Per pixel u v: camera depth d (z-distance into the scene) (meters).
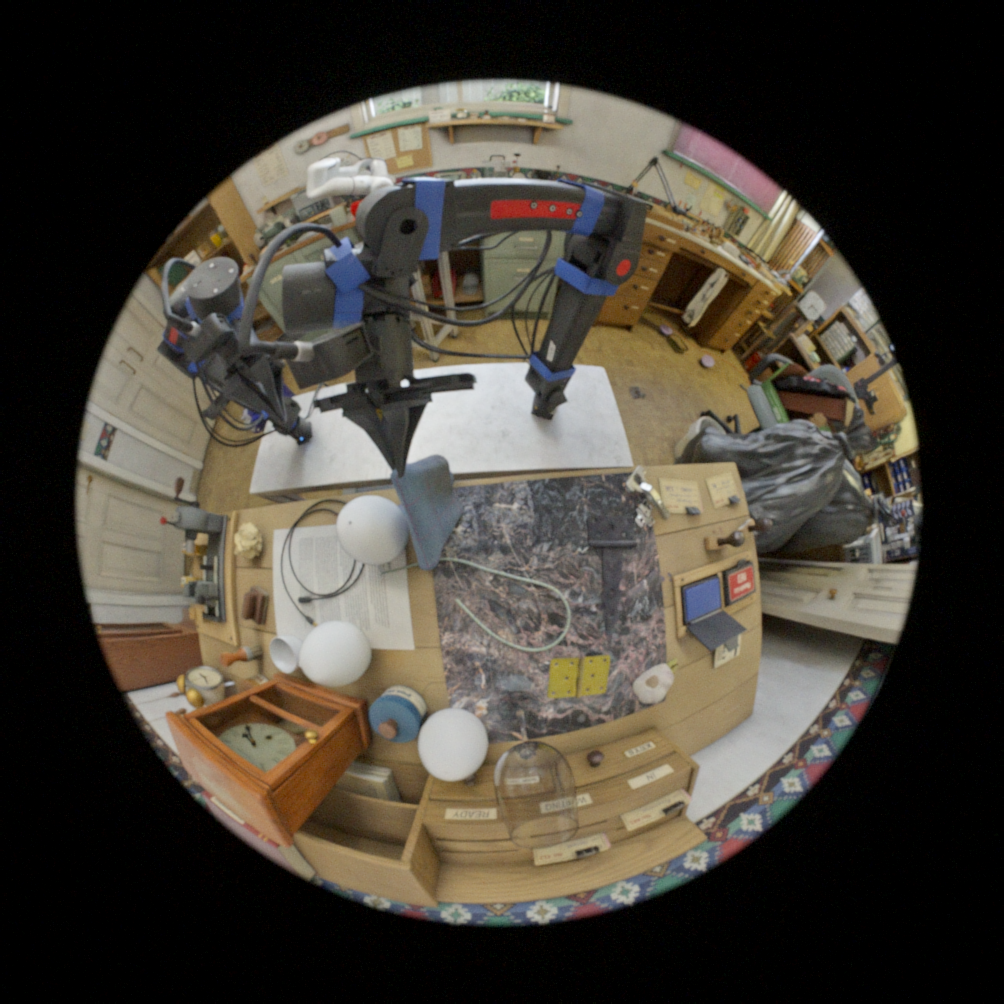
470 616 0.341
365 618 0.337
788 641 0.438
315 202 0.482
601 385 0.577
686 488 0.399
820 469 0.294
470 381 0.196
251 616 0.296
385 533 0.282
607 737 0.287
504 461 0.516
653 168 0.466
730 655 0.309
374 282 0.139
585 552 0.367
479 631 0.336
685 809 0.126
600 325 1.526
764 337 1.204
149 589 0.586
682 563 0.366
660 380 1.403
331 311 0.131
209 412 0.166
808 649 0.327
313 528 0.370
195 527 0.264
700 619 0.325
